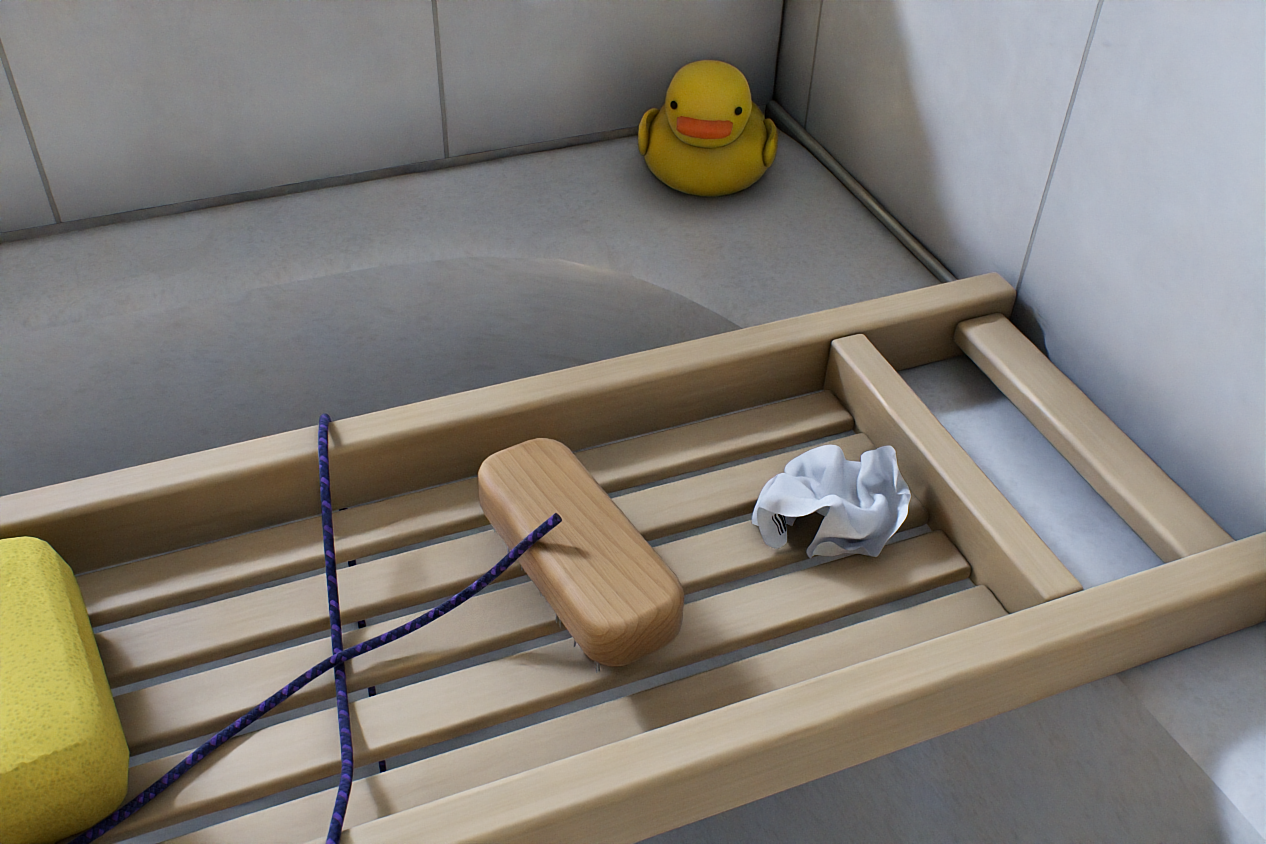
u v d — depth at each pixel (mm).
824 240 622
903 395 485
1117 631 399
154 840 708
